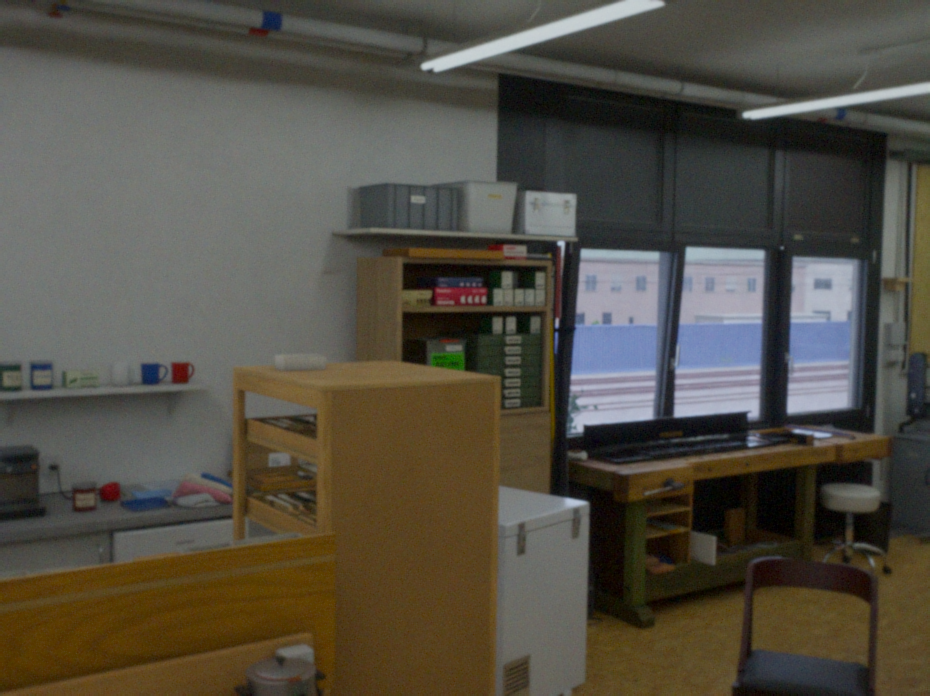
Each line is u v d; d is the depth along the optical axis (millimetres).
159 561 2296
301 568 2495
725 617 5669
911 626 5566
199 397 4756
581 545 4613
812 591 6173
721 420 6378
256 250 4866
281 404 4989
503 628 4220
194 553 2341
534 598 4368
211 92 4694
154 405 4640
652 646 5202
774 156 6917
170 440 4692
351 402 2667
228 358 4822
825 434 6625
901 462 7656
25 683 2152
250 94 4799
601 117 6066
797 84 6240
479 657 2956
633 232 6223
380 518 2739
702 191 6581
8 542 3781
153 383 4469
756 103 6121
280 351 4968
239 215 4807
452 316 5400
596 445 5808
